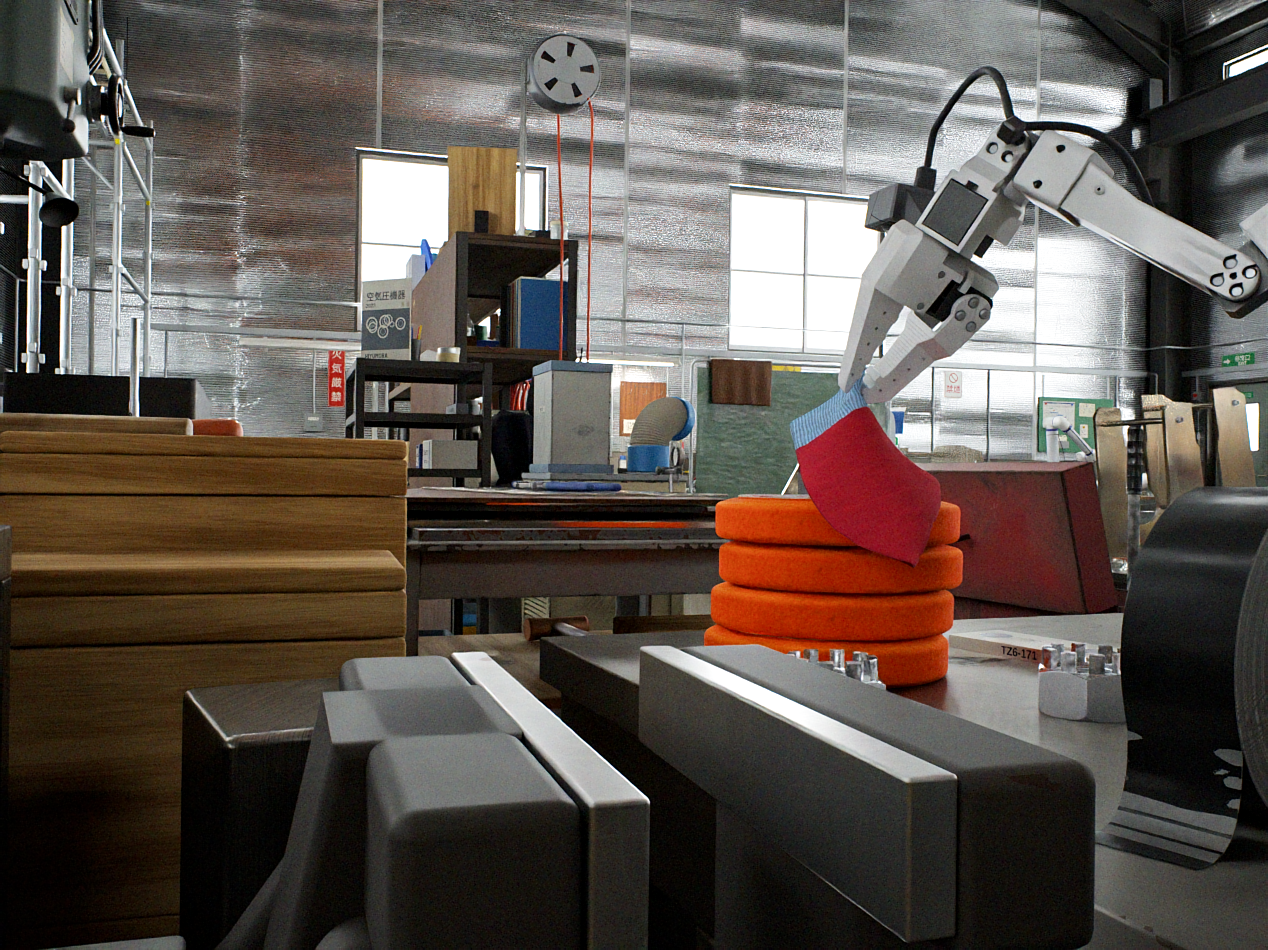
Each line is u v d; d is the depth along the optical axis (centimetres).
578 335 1147.6
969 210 60.5
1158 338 1344.5
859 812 21.3
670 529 101.7
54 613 52.0
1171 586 38.4
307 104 1067.6
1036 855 20.5
